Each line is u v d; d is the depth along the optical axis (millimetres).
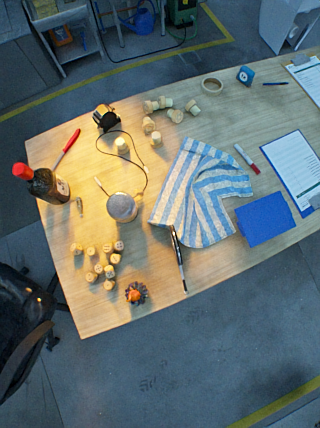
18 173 456
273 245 638
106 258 633
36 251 1425
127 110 747
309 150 707
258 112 745
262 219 577
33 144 723
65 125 738
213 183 675
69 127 735
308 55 819
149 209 665
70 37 1642
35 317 815
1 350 820
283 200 590
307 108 754
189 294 609
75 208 668
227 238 644
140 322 1324
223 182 667
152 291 612
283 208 585
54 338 1253
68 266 628
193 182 668
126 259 633
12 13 1313
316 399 1189
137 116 741
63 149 700
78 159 705
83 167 698
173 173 686
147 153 707
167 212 659
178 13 1734
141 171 693
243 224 576
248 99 759
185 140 707
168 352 1279
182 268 626
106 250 609
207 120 735
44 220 660
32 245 1435
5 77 1470
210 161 659
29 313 815
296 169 689
